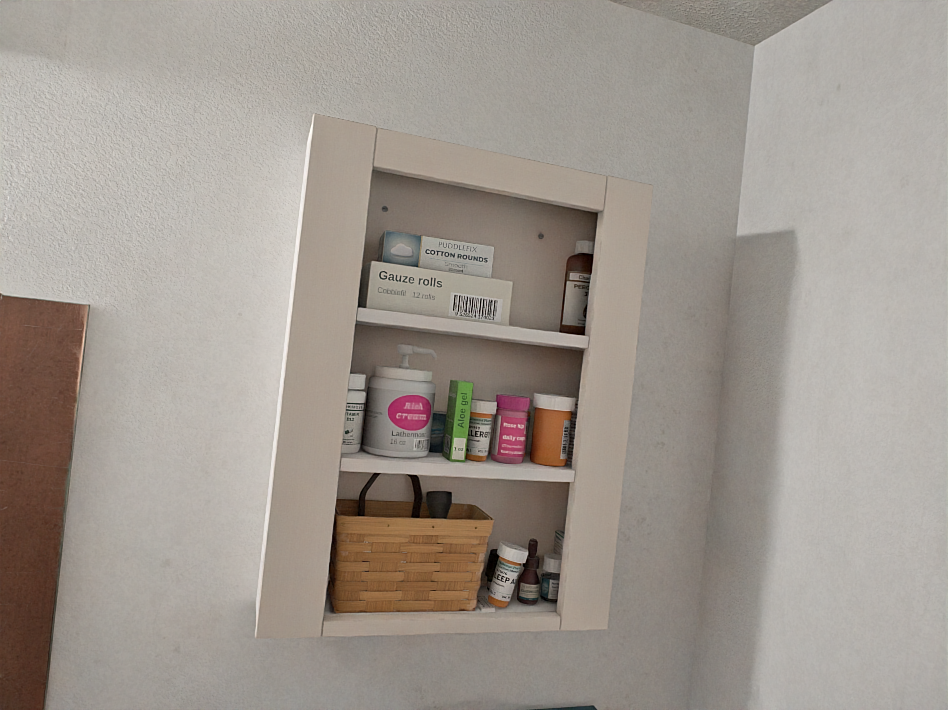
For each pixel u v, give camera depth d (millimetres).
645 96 1102
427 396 890
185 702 898
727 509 1111
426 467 866
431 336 989
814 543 935
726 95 1152
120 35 860
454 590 901
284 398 807
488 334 890
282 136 925
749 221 1135
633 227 952
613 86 1083
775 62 1114
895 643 804
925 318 813
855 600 863
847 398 909
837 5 998
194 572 899
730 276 1161
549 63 1047
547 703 1066
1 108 820
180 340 889
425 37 985
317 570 823
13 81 823
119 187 863
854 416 895
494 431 936
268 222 921
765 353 1066
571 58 1059
